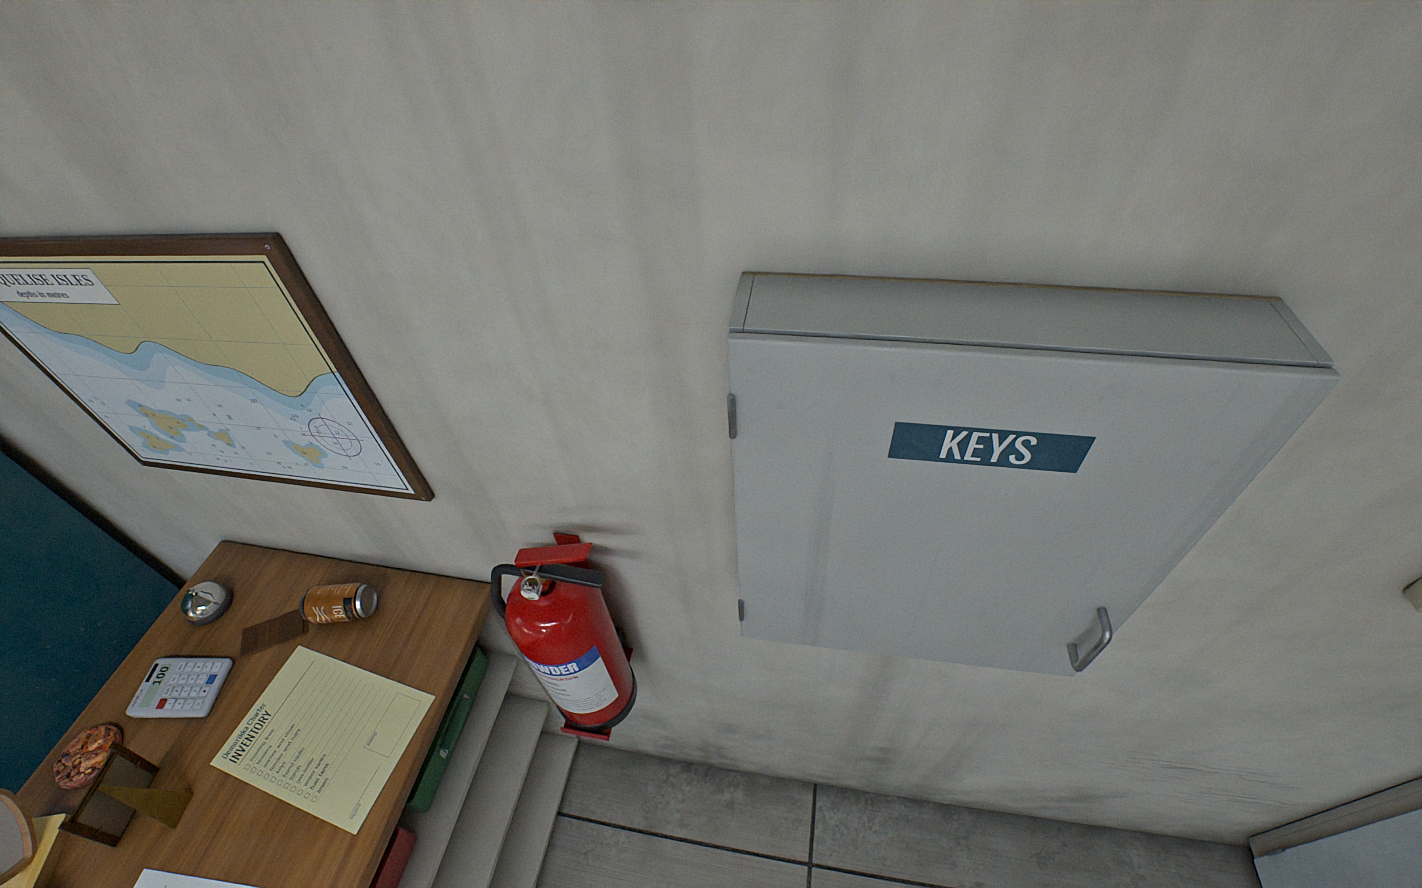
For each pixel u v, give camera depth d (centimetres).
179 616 109.6
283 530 113.0
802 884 149.4
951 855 150.6
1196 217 43.1
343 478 91.2
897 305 48.8
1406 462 54.4
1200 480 48.5
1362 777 104.7
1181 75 37.1
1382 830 104.3
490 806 133.5
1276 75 36.0
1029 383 45.1
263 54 47.5
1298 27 34.1
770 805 162.9
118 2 46.3
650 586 99.7
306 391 77.2
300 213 58.6
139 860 81.2
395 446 82.3
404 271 61.6
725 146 46.6
